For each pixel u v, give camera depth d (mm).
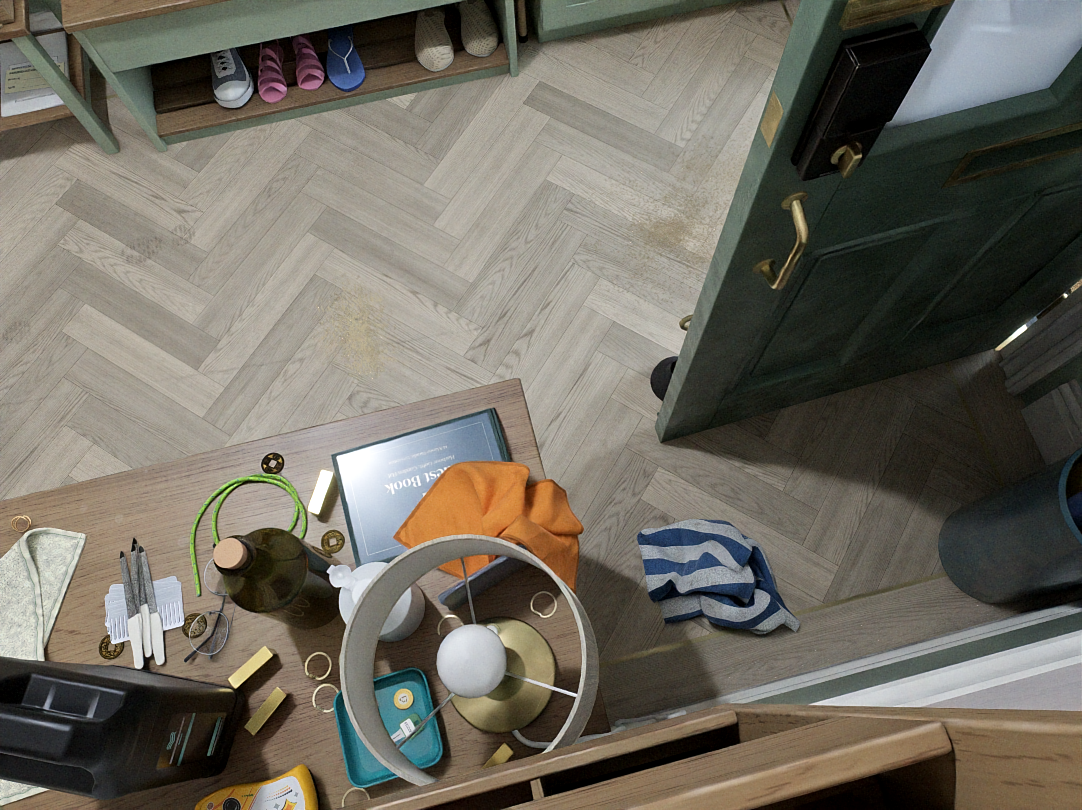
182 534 1027
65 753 649
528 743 931
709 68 2262
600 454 1886
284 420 1927
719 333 1341
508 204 2122
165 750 779
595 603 1771
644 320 2001
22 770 695
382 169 2166
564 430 1907
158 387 1961
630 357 1968
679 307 2012
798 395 1842
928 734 201
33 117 2039
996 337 1864
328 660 972
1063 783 159
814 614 1755
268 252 2084
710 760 245
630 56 2281
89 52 1857
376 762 930
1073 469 1444
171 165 2181
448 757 933
